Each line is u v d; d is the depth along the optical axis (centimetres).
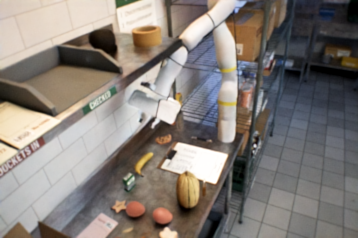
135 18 120.9
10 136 49.5
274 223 203.4
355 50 385.1
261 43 126.5
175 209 110.6
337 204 212.9
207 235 174.2
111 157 125.1
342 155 260.6
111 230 103.4
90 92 64.0
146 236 101.0
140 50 88.6
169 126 160.9
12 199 84.5
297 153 267.6
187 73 187.7
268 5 115.9
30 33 78.4
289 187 232.0
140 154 140.8
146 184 123.0
